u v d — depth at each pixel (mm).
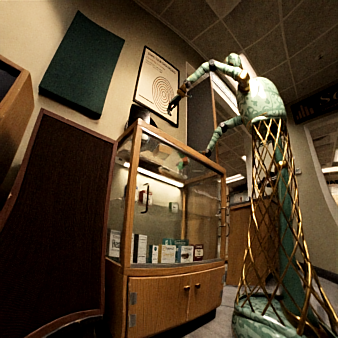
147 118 1019
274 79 2424
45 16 936
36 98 811
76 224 514
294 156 2552
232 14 1680
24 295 369
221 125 1264
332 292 1555
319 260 1957
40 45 875
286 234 653
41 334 378
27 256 382
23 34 835
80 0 1146
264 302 688
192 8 1703
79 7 1126
